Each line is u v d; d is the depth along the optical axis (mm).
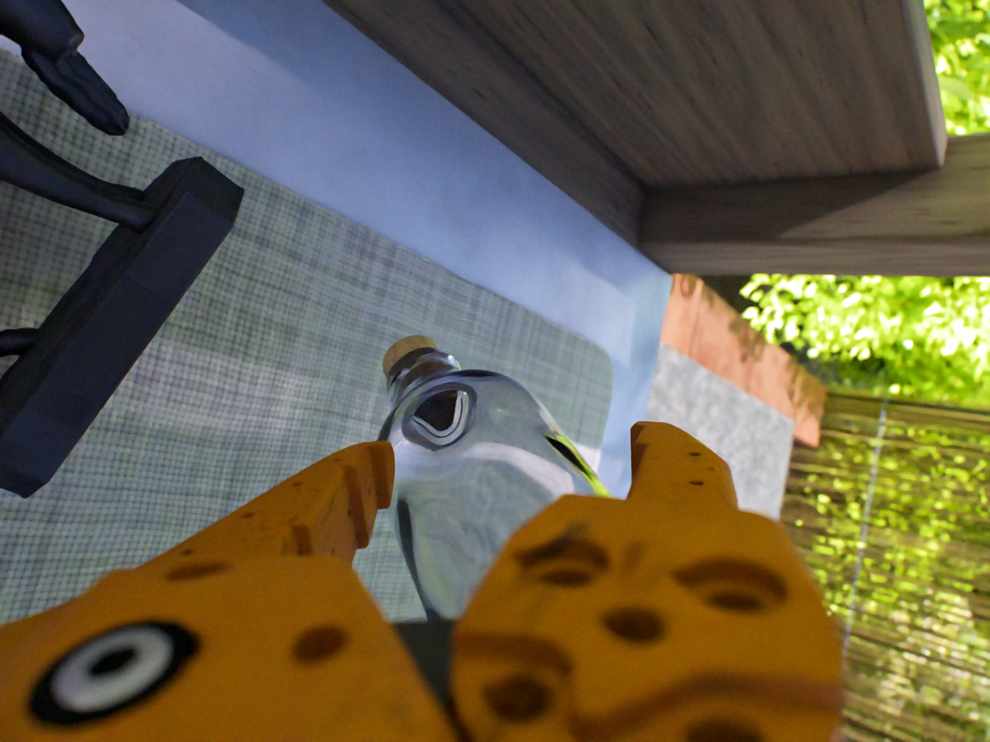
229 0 159
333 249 186
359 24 189
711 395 966
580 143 279
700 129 258
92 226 140
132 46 144
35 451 105
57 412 106
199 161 117
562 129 268
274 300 174
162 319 113
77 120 136
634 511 52
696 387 922
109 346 109
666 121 258
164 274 111
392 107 200
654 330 345
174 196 115
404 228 208
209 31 156
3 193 128
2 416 108
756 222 289
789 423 1277
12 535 135
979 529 1706
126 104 144
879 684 1760
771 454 1212
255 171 169
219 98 160
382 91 196
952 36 895
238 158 165
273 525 81
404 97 203
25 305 132
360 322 196
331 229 185
